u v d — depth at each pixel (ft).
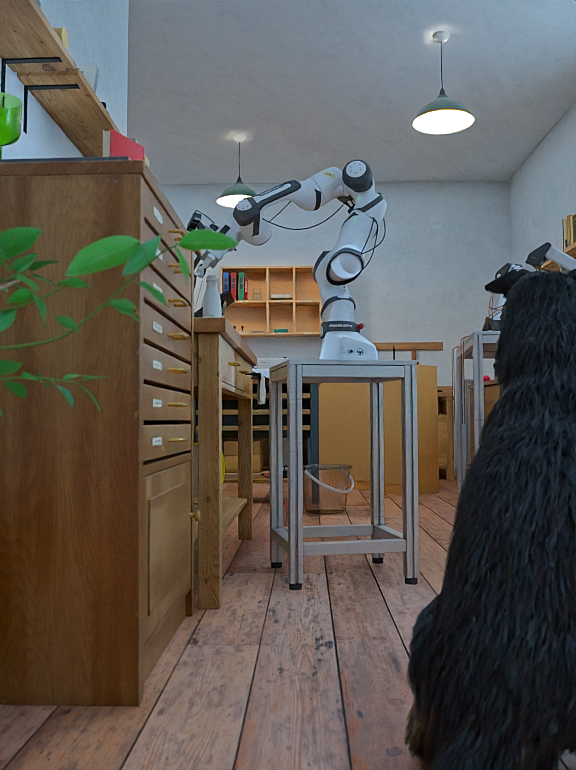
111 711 4.289
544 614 3.216
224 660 5.220
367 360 7.632
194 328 6.712
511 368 4.264
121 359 4.463
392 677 4.847
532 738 3.008
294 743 3.855
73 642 4.385
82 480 4.432
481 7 12.972
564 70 15.339
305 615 6.424
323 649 5.459
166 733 3.985
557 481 3.541
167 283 5.565
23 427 4.457
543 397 3.972
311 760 3.657
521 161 20.838
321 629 5.988
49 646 4.387
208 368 6.756
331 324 8.078
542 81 15.853
